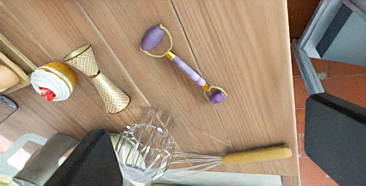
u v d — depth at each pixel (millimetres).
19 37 314
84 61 264
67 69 329
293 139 310
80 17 256
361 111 61
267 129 310
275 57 224
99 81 290
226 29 216
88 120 445
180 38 239
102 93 298
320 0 848
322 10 843
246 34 214
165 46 253
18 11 277
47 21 276
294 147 323
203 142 384
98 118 427
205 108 314
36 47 320
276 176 400
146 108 356
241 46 226
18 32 307
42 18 274
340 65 1122
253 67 240
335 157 70
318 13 855
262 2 189
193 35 232
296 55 979
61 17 265
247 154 340
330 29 849
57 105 435
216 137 361
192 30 228
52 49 313
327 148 73
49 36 295
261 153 328
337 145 68
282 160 357
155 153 472
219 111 311
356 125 59
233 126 327
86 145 69
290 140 314
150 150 468
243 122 314
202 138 375
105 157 76
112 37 265
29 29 296
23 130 599
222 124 333
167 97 320
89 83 349
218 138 362
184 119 349
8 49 330
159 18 228
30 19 282
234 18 206
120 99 311
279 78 241
